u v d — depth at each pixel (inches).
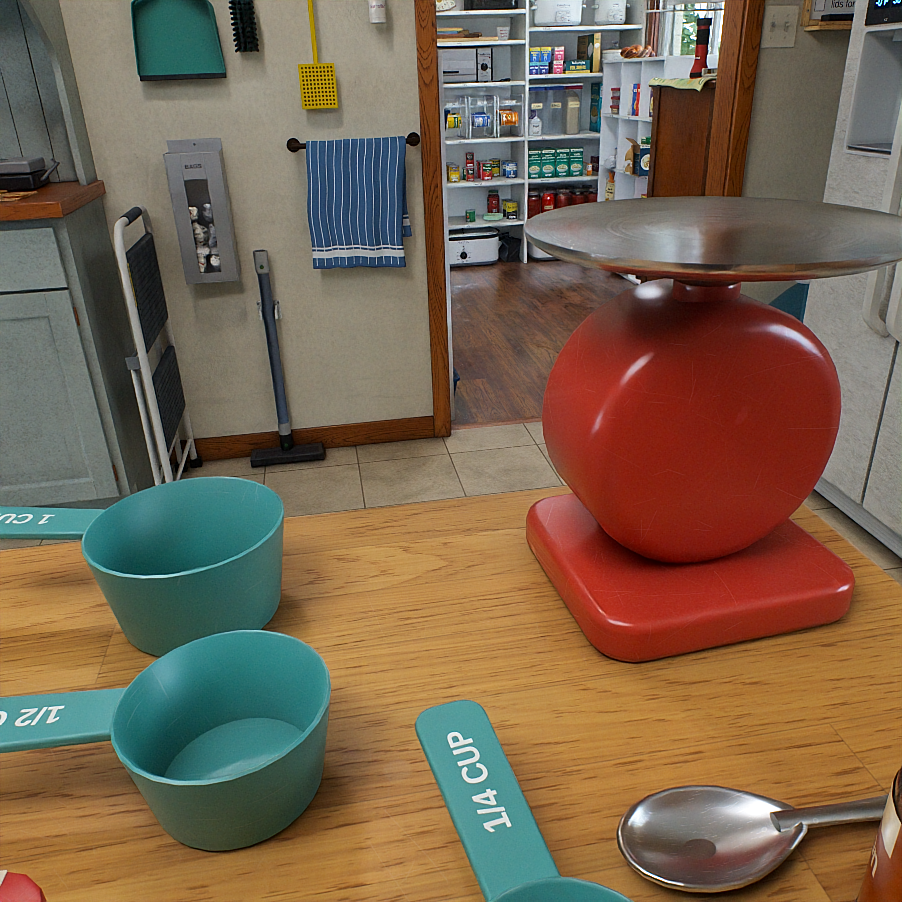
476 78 186.12
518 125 195.16
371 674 13.21
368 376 102.98
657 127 118.71
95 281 82.38
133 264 78.08
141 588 12.70
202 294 94.85
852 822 10.32
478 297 175.38
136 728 10.78
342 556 16.51
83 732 10.11
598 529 15.51
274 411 102.79
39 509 14.74
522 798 9.39
